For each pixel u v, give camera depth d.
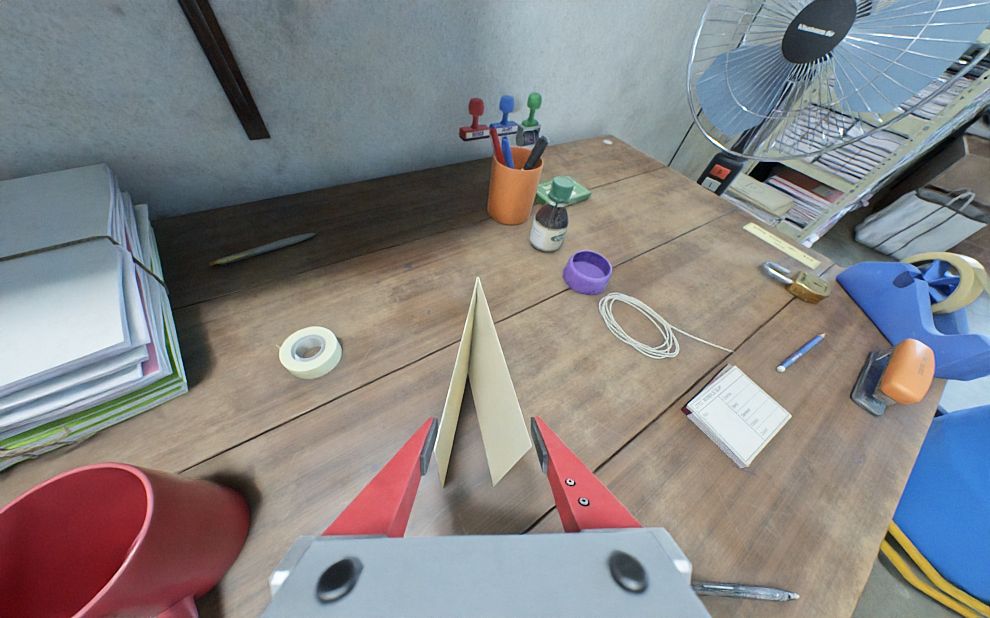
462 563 0.051
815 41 0.523
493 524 0.251
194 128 0.393
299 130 0.455
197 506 0.187
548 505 0.264
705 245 0.544
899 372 0.348
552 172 0.648
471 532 0.246
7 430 0.220
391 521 0.081
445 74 0.511
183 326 0.327
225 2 0.336
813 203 1.462
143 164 0.391
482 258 0.452
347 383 0.310
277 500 0.243
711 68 0.654
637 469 0.291
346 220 0.469
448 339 0.357
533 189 0.470
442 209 0.517
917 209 1.897
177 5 0.320
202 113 0.387
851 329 0.451
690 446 0.311
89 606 0.135
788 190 1.509
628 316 0.414
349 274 0.401
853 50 0.521
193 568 0.183
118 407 0.255
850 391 0.380
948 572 0.821
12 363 0.202
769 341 0.416
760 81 0.624
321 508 0.244
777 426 0.326
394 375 0.321
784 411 0.339
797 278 0.480
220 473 0.250
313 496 0.248
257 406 0.286
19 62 0.294
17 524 0.157
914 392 0.332
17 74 0.298
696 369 0.373
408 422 0.293
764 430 0.321
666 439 0.313
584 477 0.100
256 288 0.369
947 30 0.460
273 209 0.464
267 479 0.251
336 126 0.478
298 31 0.382
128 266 0.274
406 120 0.529
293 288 0.376
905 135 1.168
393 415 0.295
